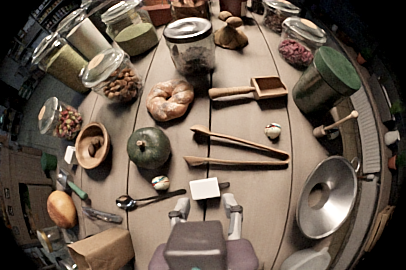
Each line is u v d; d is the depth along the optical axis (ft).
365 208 1.482
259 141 0.730
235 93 0.743
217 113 0.804
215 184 0.617
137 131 0.679
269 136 0.710
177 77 0.912
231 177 0.706
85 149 0.837
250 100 0.795
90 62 0.605
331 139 0.639
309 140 0.680
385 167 0.992
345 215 0.366
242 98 0.806
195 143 0.780
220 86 0.846
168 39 0.595
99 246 0.421
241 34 0.831
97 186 0.803
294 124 0.719
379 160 1.324
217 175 0.720
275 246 0.550
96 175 0.824
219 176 0.717
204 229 0.166
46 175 3.991
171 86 0.798
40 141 4.633
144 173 0.779
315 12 2.454
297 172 0.651
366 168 1.824
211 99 0.842
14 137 5.801
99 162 0.719
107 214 0.713
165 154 0.679
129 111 0.902
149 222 0.699
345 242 1.573
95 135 0.873
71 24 0.541
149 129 0.682
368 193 1.589
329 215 0.441
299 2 2.742
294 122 0.722
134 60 1.044
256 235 0.596
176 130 0.815
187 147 0.780
